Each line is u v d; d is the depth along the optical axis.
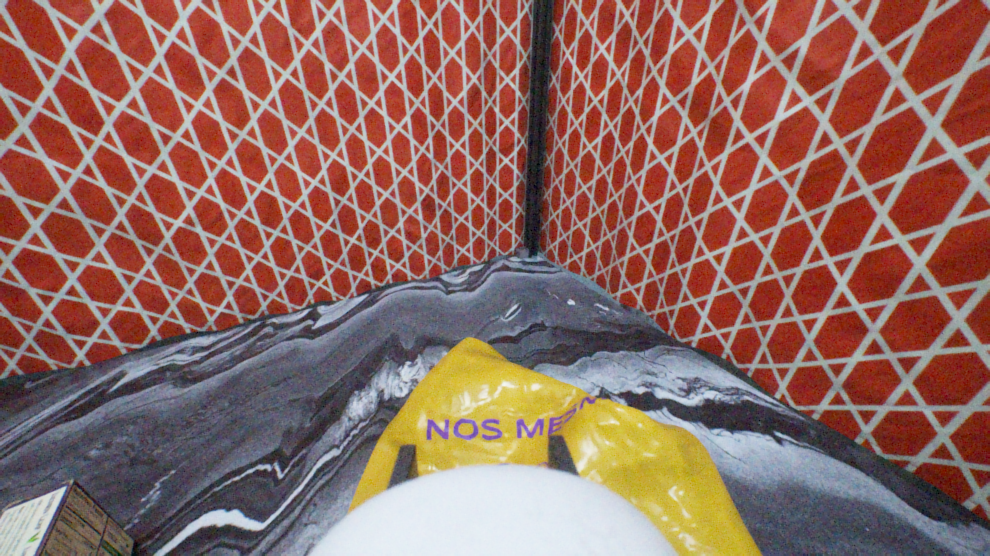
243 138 0.374
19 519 0.178
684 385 0.348
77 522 0.189
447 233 0.554
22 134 0.303
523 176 0.584
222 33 0.336
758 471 0.268
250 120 0.374
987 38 0.192
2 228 0.312
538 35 0.466
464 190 0.539
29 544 0.168
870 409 0.277
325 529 0.234
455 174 0.523
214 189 0.384
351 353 0.396
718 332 0.377
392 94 0.427
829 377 0.293
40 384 0.358
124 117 0.323
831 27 0.246
